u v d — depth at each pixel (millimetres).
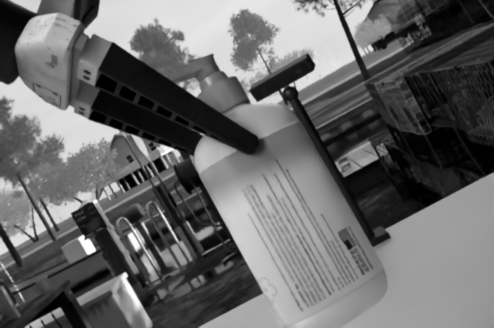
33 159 44333
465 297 732
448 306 733
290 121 433
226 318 1158
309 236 412
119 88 380
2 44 384
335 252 414
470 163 2871
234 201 414
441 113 2856
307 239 411
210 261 6783
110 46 365
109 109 445
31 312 3523
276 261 409
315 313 405
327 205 422
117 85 376
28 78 420
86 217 7110
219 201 421
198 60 440
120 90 386
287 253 408
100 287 5115
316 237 413
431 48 3892
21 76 424
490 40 2262
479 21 3511
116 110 447
